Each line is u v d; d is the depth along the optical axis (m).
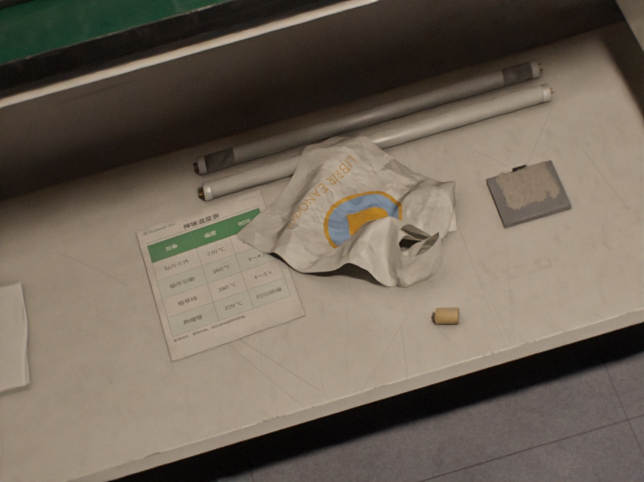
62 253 3.041
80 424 2.752
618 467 2.749
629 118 3.046
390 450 2.847
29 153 3.198
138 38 2.239
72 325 2.911
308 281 2.893
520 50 3.291
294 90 3.239
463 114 3.088
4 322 2.930
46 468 2.700
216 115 3.233
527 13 3.256
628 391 2.853
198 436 2.694
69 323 2.916
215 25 2.251
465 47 3.265
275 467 2.861
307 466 2.851
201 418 2.719
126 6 2.266
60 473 2.688
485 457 2.805
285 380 2.746
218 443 2.698
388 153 3.085
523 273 2.825
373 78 3.259
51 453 2.720
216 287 2.915
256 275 2.920
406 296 2.832
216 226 3.021
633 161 2.968
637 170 2.951
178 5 2.249
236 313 2.864
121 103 3.184
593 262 2.817
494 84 3.145
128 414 2.750
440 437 2.849
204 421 2.714
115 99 3.178
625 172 2.952
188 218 3.048
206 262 2.962
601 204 2.907
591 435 2.802
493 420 2.856
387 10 3.197
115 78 3.158
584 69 3.158
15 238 3.088
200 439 2.690
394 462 2.828
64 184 3.171
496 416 2.860
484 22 3.247
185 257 2.979
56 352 2.873
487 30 3.257
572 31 3.293
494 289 2.811
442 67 3.276
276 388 2.737
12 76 2.232
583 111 3.078
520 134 3.063
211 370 2.787
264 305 2.867
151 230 3.041
